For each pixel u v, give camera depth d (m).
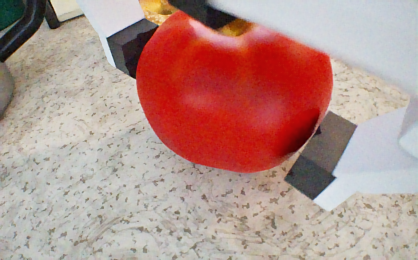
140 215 0.087
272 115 0.056
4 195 0.098
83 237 0.083
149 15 0.150
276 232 0.078
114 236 0.083
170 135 0.069
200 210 0.087
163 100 0.064
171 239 0.080
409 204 0.077
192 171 0.098
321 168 0.050
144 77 0.070
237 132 0.058
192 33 0.064
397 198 0.079
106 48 0.089
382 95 0.116
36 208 0.093
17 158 0.112
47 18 0.213
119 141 0.113
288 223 0.080
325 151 0.053
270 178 0.092
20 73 0.171
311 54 0.056
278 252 0.074
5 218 0.090
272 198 0.087
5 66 0.147
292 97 0.055
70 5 0.219
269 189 0.089
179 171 0.099
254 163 0.066
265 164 0.068
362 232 0.074
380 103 0.112
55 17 0.217
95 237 0.083
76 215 0.089
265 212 0.083
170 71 0.062
